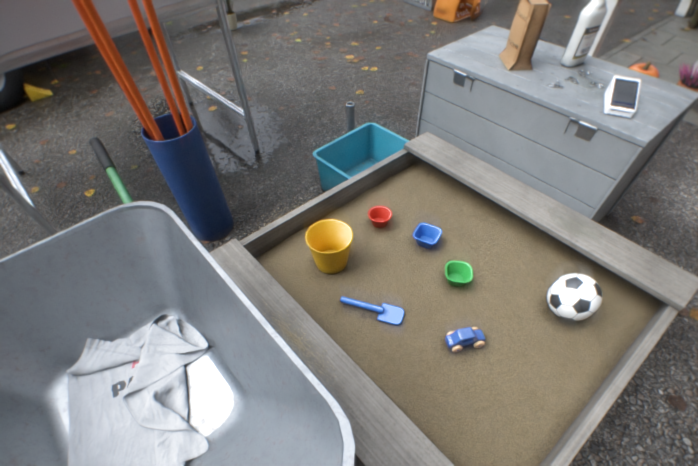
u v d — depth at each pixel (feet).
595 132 3.801
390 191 5.080
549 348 3.596
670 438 3.572
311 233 4.069
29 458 2.350
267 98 7.870
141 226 2.942
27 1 3.495
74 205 5.907
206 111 7.606
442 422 3.219
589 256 3.897
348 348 3.671
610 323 3.747
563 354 3.558
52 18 3.717
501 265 4.236
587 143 3.921
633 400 3.807
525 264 4.249
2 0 3.335
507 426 3.173
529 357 3.556
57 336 2.855
